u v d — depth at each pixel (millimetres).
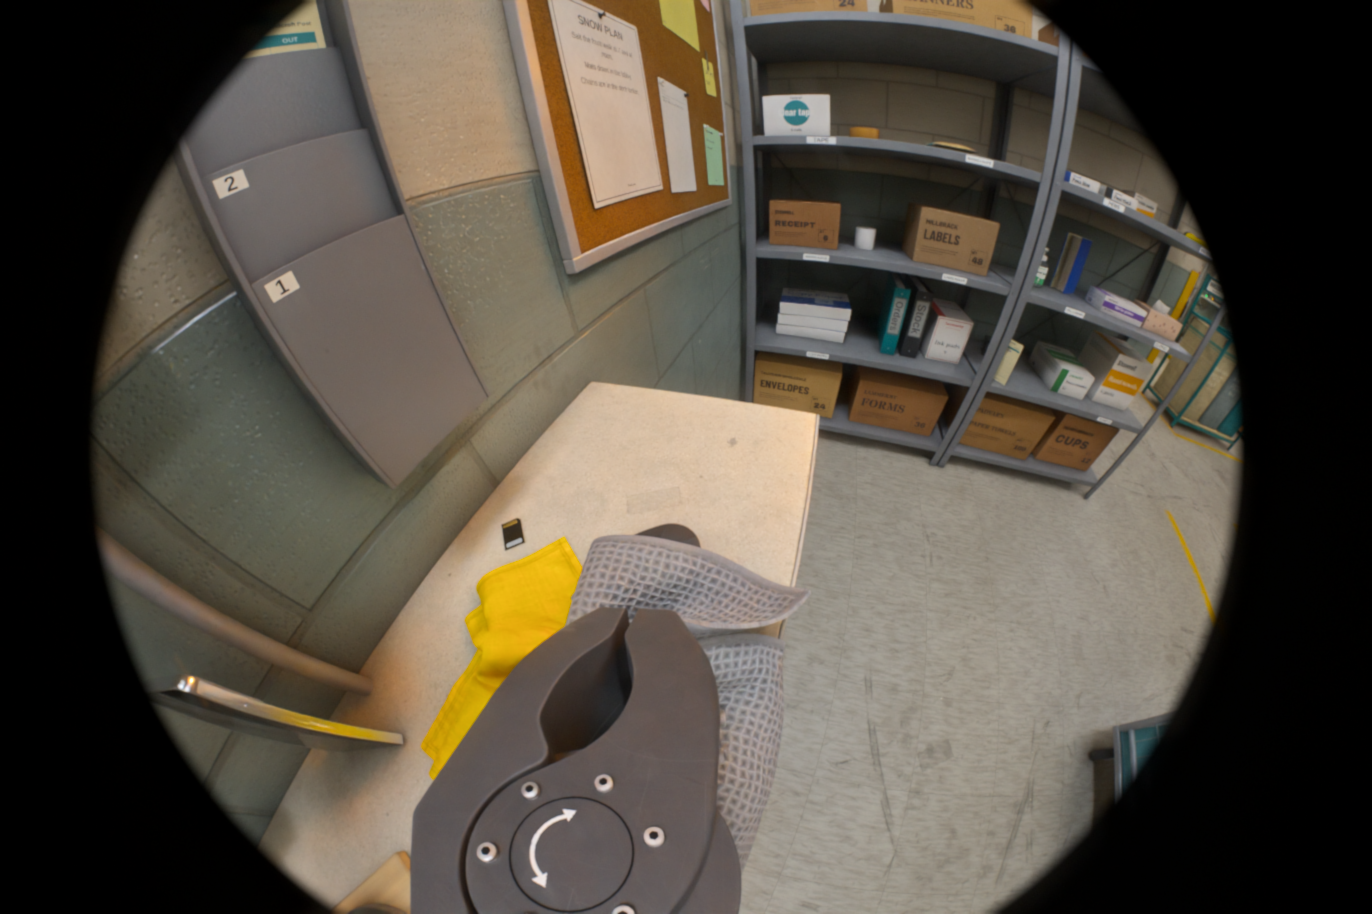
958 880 282
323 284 117
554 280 342
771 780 139
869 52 597
